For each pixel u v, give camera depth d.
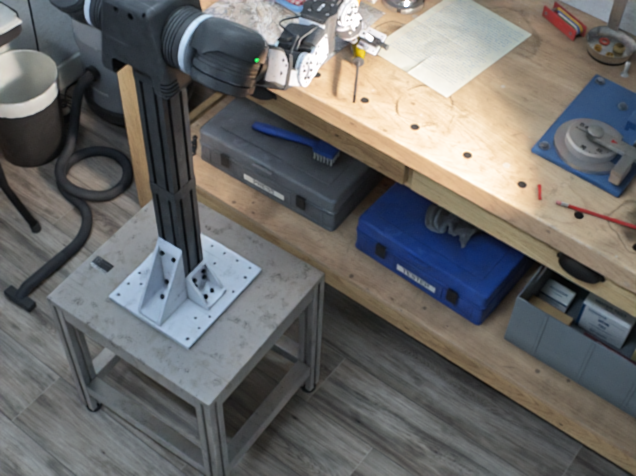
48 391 2.389
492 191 1.734
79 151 2.886
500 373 2.186
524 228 1.735
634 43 1.984
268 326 1.973
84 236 2.680
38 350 2.465
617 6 1.954
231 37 1.382
